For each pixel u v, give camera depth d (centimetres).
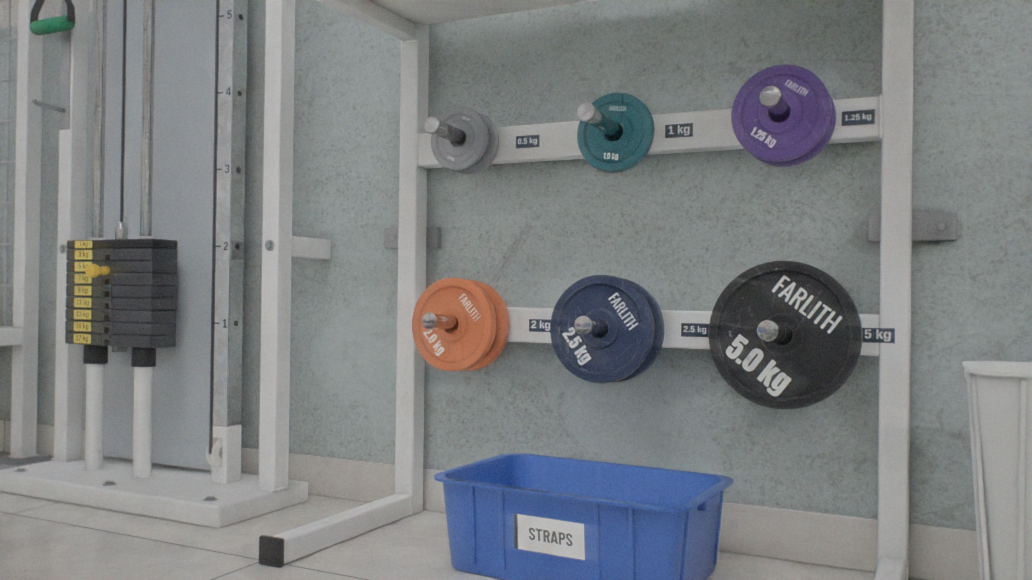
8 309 226.8
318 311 183.1
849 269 137.7
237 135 174.4
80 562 134.9
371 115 177.9
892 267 129.5
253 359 190.6
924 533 131.7
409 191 166.5
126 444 191.5
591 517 120.9
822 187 139.7
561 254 159.2
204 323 181.9
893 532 129.0
